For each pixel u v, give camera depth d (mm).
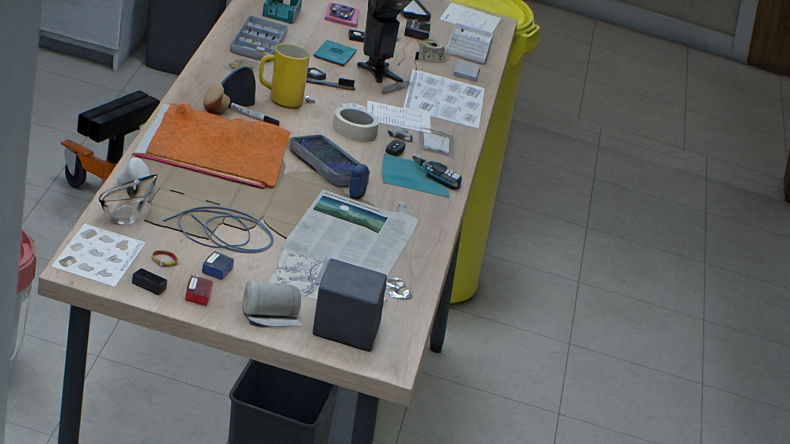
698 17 8289
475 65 4966
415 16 5180
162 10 6872
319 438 4565
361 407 3639
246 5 5039
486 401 5443
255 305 3652
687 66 8102
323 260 3916
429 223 4159
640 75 7890
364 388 3581
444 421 5309
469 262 5853
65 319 5374
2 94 1806
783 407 5756
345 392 4999
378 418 5256
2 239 1892
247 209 4038
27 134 1913
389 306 3812
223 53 4734
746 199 7030
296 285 3807
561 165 6941
